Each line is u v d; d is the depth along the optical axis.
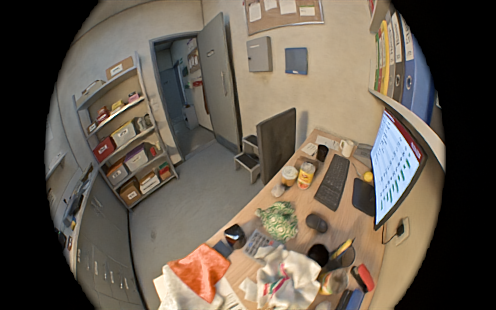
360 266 0.175
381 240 0.212
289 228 0.401
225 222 1.214
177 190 1.625
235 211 1.311
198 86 2.524
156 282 0.244
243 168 1.856
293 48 0.798
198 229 1.156
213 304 0.218
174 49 2.718
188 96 3.320
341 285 0.147
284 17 0.663
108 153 0.870
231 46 1.298
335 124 0.872
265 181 0.824
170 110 3.935
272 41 0.911
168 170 1.672
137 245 0.892
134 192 1.282
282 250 0.338
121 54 0.692
